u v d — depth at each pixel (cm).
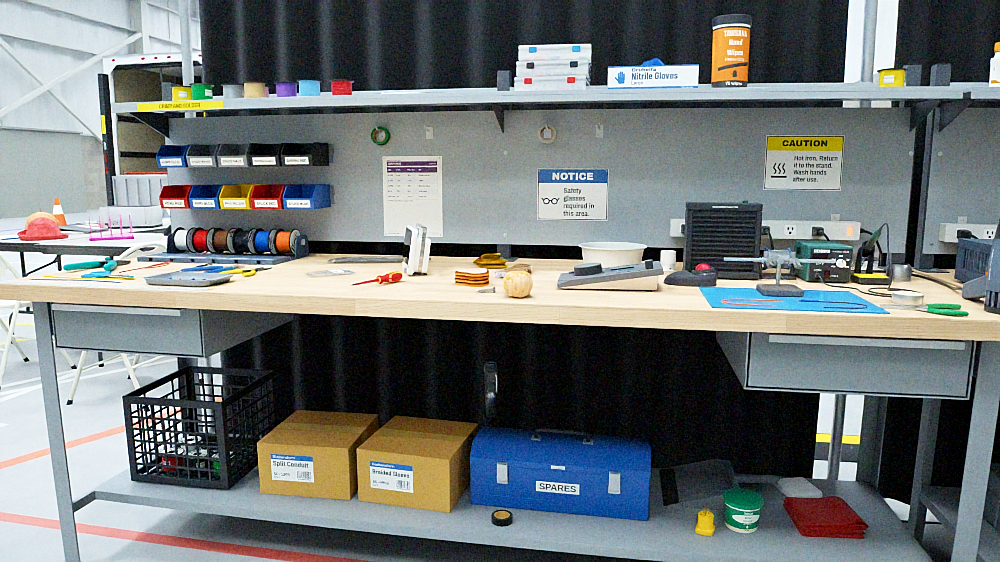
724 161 197.7
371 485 189.3
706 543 168.6
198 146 219.8
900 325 129.0
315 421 209.5
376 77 229.5
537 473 183.9
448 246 235.7
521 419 243.5
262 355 253.6
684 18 210.1
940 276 180.4
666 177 201.5
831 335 136.7
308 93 197.7
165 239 406.6
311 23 235.2
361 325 248.7
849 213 193.6
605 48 216.0
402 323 243.9
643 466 178.8
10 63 1919.4
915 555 161.3
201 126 226.6
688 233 174.9
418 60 230.2
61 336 173.9
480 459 186.7
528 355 236.2
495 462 185.9
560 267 196.6
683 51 211.7
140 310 164.2
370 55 232.3
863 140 189.7
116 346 171.1
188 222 233.3
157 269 191.8
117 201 1397.8
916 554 161.8
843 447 267.5
